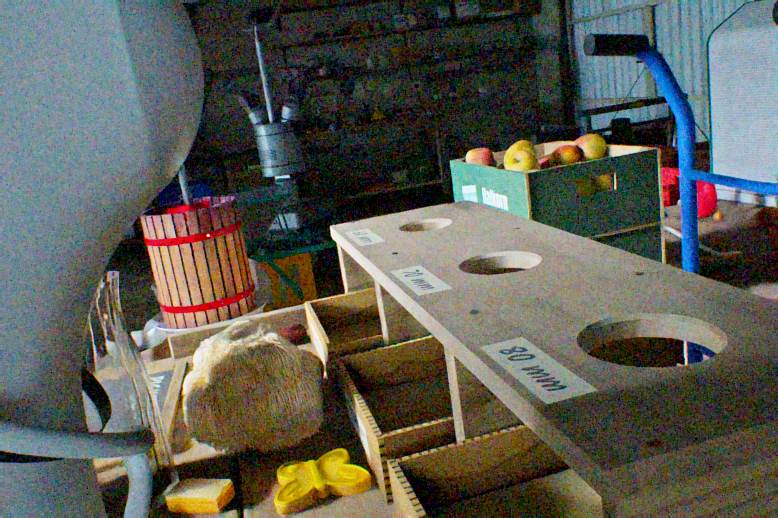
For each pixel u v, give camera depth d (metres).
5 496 0.224
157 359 2.240
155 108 0.215
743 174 2.257
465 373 0.503
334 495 0.563
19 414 0.225
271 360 0.628
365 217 6.097
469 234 0.750
